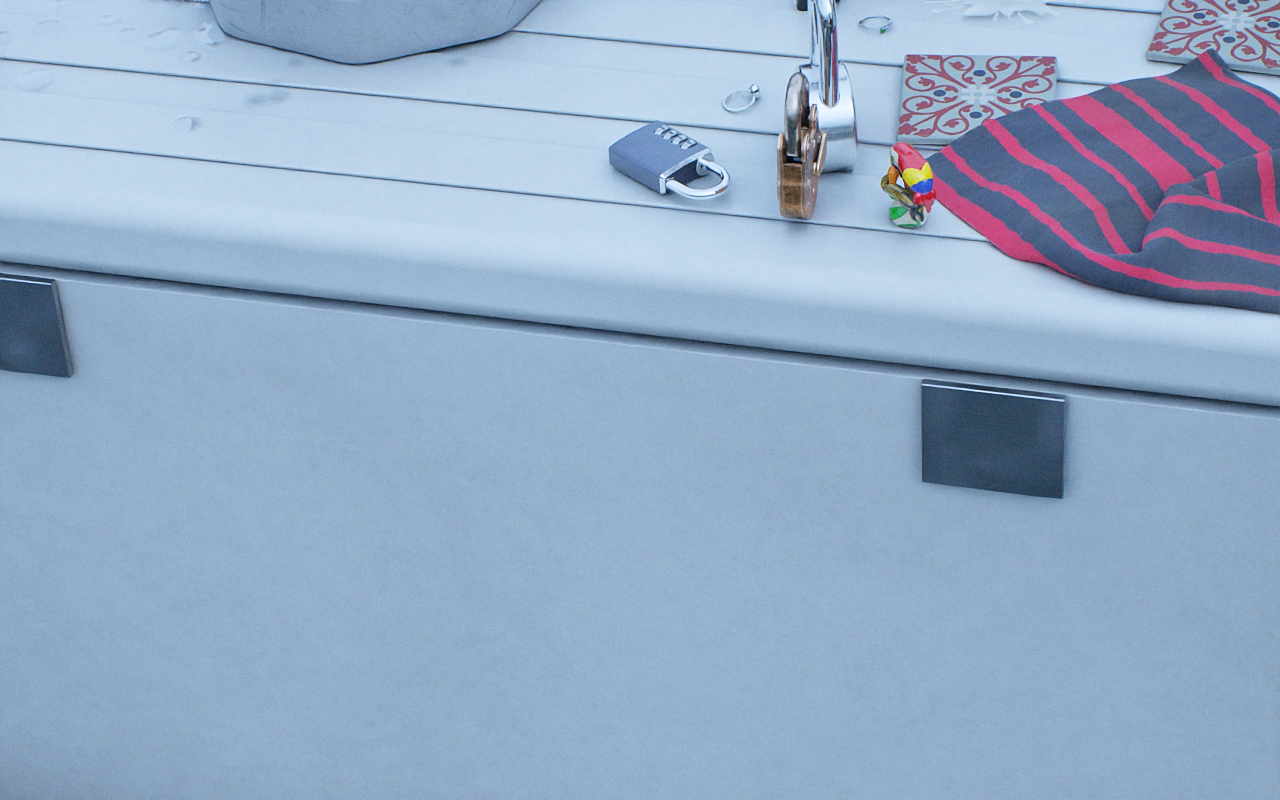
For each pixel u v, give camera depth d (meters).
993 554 1.959
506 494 2.033
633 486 2.001
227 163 1.998
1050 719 2.029
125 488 2.116
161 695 2.228
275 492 2.084
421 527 2.069
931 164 1.945
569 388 1.967
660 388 1.948
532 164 1.972
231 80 2.069
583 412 1.975
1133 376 1.848
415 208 1.949
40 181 1.996
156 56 2.093
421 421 2.014
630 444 1.981
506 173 1.966
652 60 2.060
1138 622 1.962
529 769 2.178
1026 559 1.955
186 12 2.139
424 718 2.175
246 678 2.196
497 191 1.957
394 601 2.115
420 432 2.020
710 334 1.910
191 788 2.279
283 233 1.951
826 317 1.880
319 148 2.000
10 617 2.220
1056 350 1.851
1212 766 2.017
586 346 1.943
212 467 2.085
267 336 2.004
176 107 2.045
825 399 1.921
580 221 1.928
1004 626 1.992
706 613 2.050
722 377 1.931
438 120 2.021
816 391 1.919
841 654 2.041
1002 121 1.959
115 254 1.991
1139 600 1.952
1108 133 1.946
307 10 2.058
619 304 1.913
